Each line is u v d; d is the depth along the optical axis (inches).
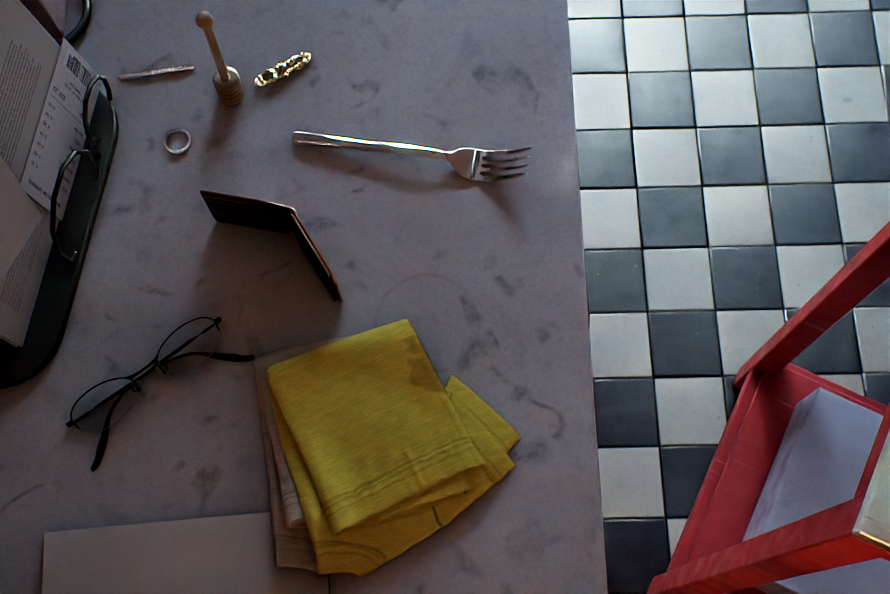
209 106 33.45
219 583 28.62
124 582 28.64
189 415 30.37
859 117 72.71
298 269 31.74
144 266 31.78
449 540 29.25
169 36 34.23
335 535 28.27
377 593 28.82
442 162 32.82
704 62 74.09
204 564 28.77
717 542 58.13
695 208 70.68
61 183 31.71
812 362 67.36
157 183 32.63
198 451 30.05
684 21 75.18
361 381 29.77
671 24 75.05
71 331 31.16
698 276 69.18
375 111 33.38
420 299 31.43
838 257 69.56
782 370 61.12
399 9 34.53
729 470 59.34
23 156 29.91
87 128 31.71
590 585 28.87
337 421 29.43
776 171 71.49
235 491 29.69
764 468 59.38
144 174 32.72
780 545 37.37
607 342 67.82
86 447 30.09
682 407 66.48
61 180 29.81
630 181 71.31
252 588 28.57
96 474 29.86
